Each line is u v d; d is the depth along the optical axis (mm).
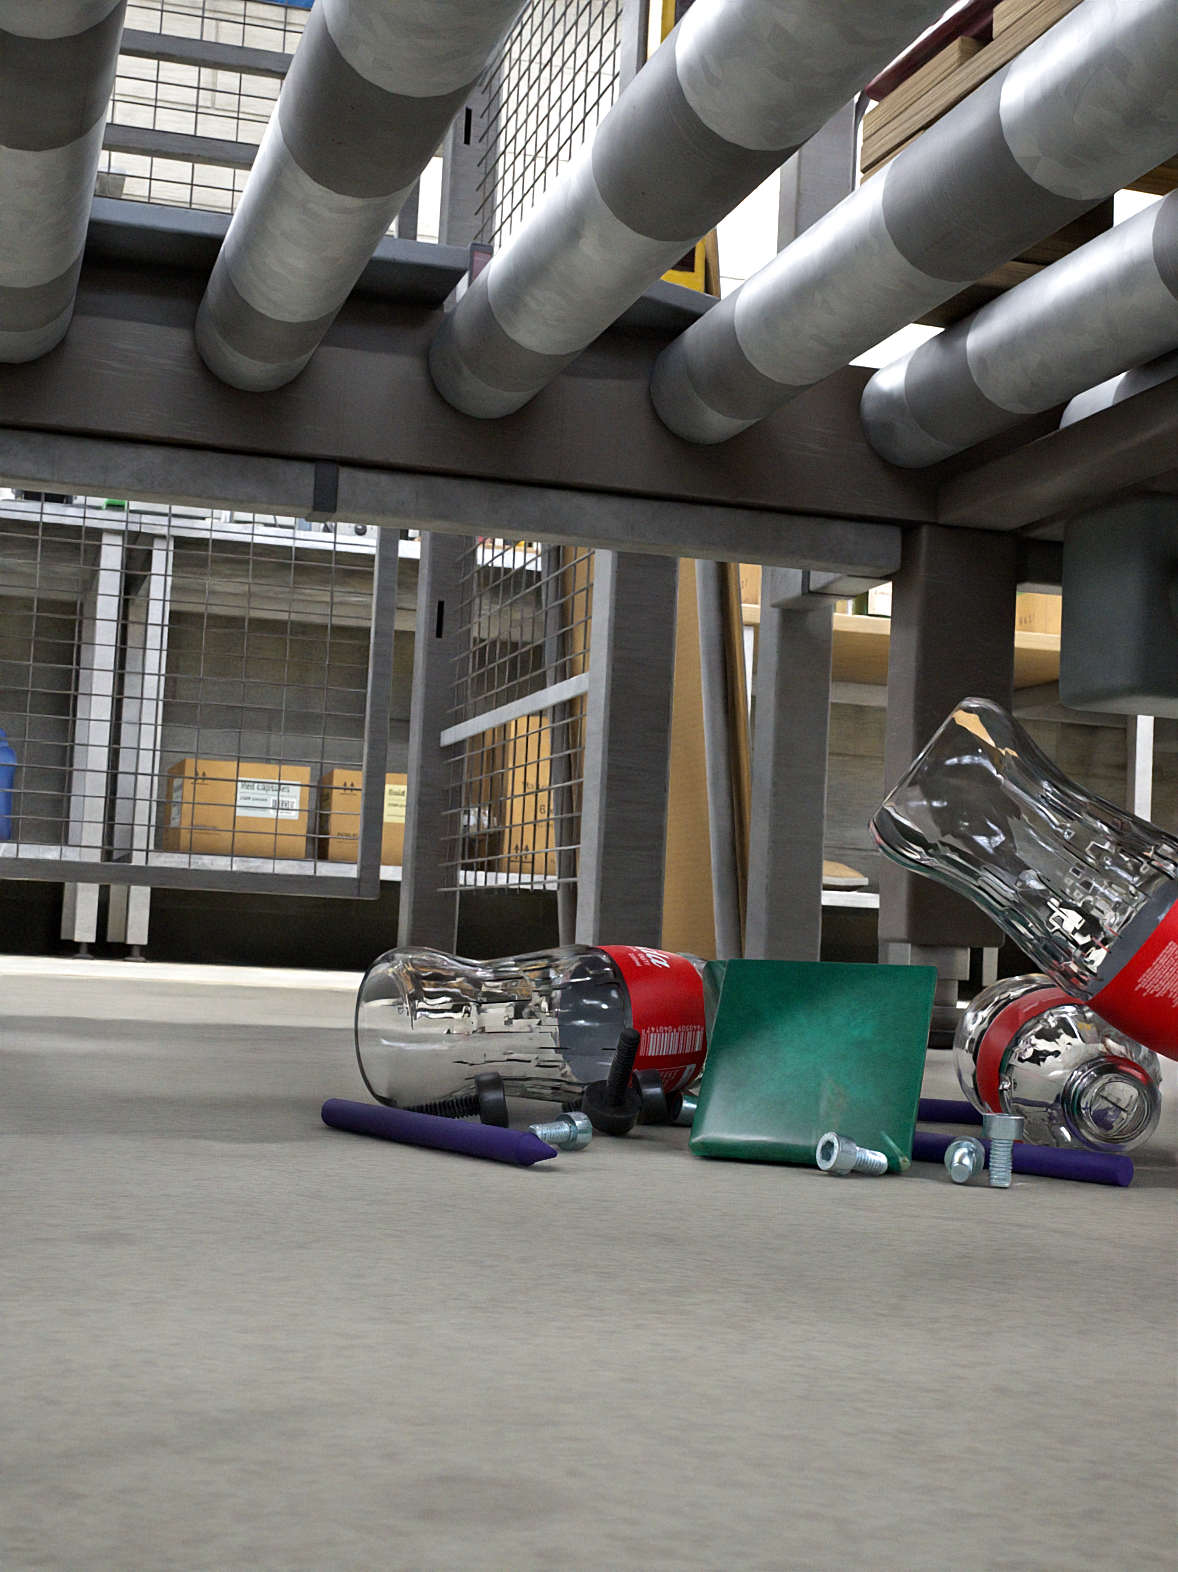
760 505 1594
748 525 1593
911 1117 567
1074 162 1003
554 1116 713
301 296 1258
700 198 1062
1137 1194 547
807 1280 365
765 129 972
